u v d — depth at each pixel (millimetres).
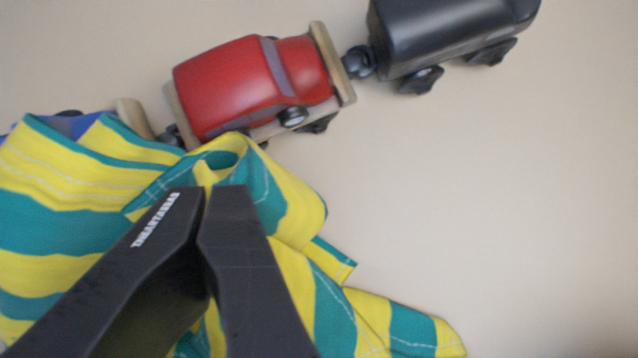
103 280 101
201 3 206
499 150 196
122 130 139
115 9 207
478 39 165
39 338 91
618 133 196
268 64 153
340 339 177
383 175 197
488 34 163
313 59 163
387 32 156
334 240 195
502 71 199
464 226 194
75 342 90
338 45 202
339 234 196
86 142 140
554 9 201
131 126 170
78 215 146
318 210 155
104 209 153
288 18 204
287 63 161
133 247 108
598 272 191
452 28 157
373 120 199
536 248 193
